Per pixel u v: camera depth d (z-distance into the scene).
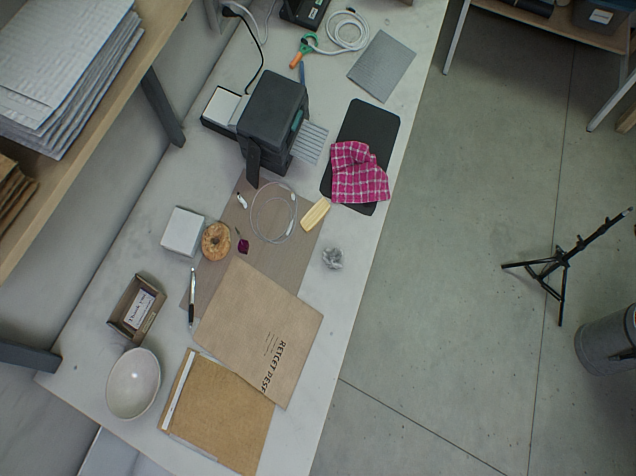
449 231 2.024
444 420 1.684
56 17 0.573
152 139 1.061
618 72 2.437
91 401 0.870
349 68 1.243
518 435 1.663
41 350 0.866
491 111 2.323
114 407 0.821
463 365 1.771
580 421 1.685
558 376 1.754
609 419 1.689
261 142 0.991
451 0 2.691
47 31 0.561
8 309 0.787
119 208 1.010
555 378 1.750
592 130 2.244
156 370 0.869
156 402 0.869
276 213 1.044
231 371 0.891
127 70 0.601
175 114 1.129
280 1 1.362
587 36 2.114
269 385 0.876
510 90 2.385
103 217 0.964
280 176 1.091
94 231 0.948
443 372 1.760
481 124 2.286
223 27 1.172
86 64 0.540
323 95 1.201
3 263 0.483
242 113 1.016
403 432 1.667
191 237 0.986
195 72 1.167
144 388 0.874
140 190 1.072
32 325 0.852
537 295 1.895
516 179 2.144
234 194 1.066
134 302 0.946
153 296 0.951
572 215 2.060
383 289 1.907
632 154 2.206
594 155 2.204
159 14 0.648
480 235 2.016
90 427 1.156
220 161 1.110
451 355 1.788
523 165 2.179
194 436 0.836
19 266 0.782
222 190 1.074
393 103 1.190
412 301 1.884
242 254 0.999
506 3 2.206
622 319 1.531
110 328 0.931
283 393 0.871
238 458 0.822
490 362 1.776
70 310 0.945
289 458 0.827
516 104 2.344
